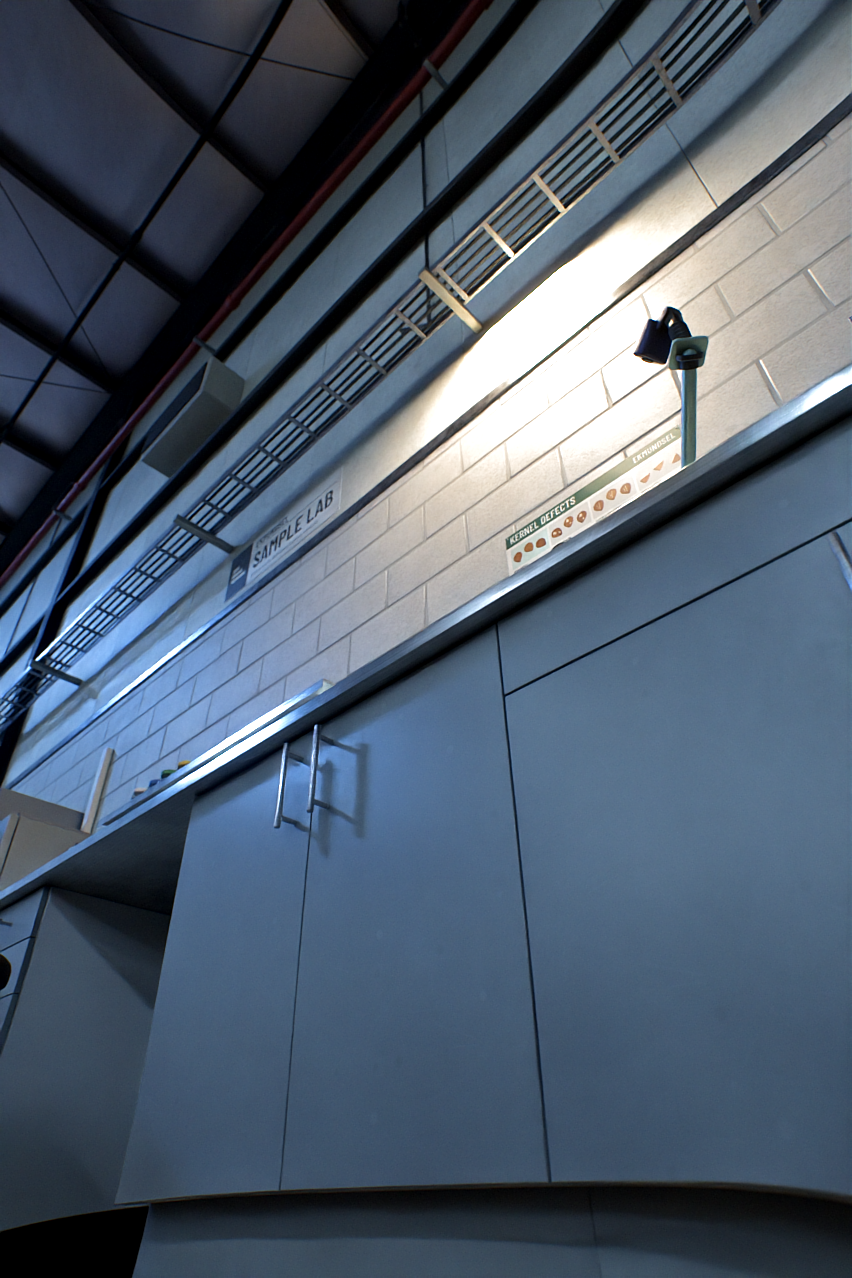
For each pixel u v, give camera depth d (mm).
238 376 5628
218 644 3743
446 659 1225
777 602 833
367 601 2851
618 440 2198
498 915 919
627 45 3381
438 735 1153
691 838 783
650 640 938
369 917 1084
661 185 2649
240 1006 1210
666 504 986
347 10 6523
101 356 8796
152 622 4680
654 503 985
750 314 2031
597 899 831
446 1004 915
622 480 2096
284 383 4912
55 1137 1863
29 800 3838
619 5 3400
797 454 902
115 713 4413
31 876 2102
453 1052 876
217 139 7200
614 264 2641
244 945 1278
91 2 6257
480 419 2843
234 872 1406
